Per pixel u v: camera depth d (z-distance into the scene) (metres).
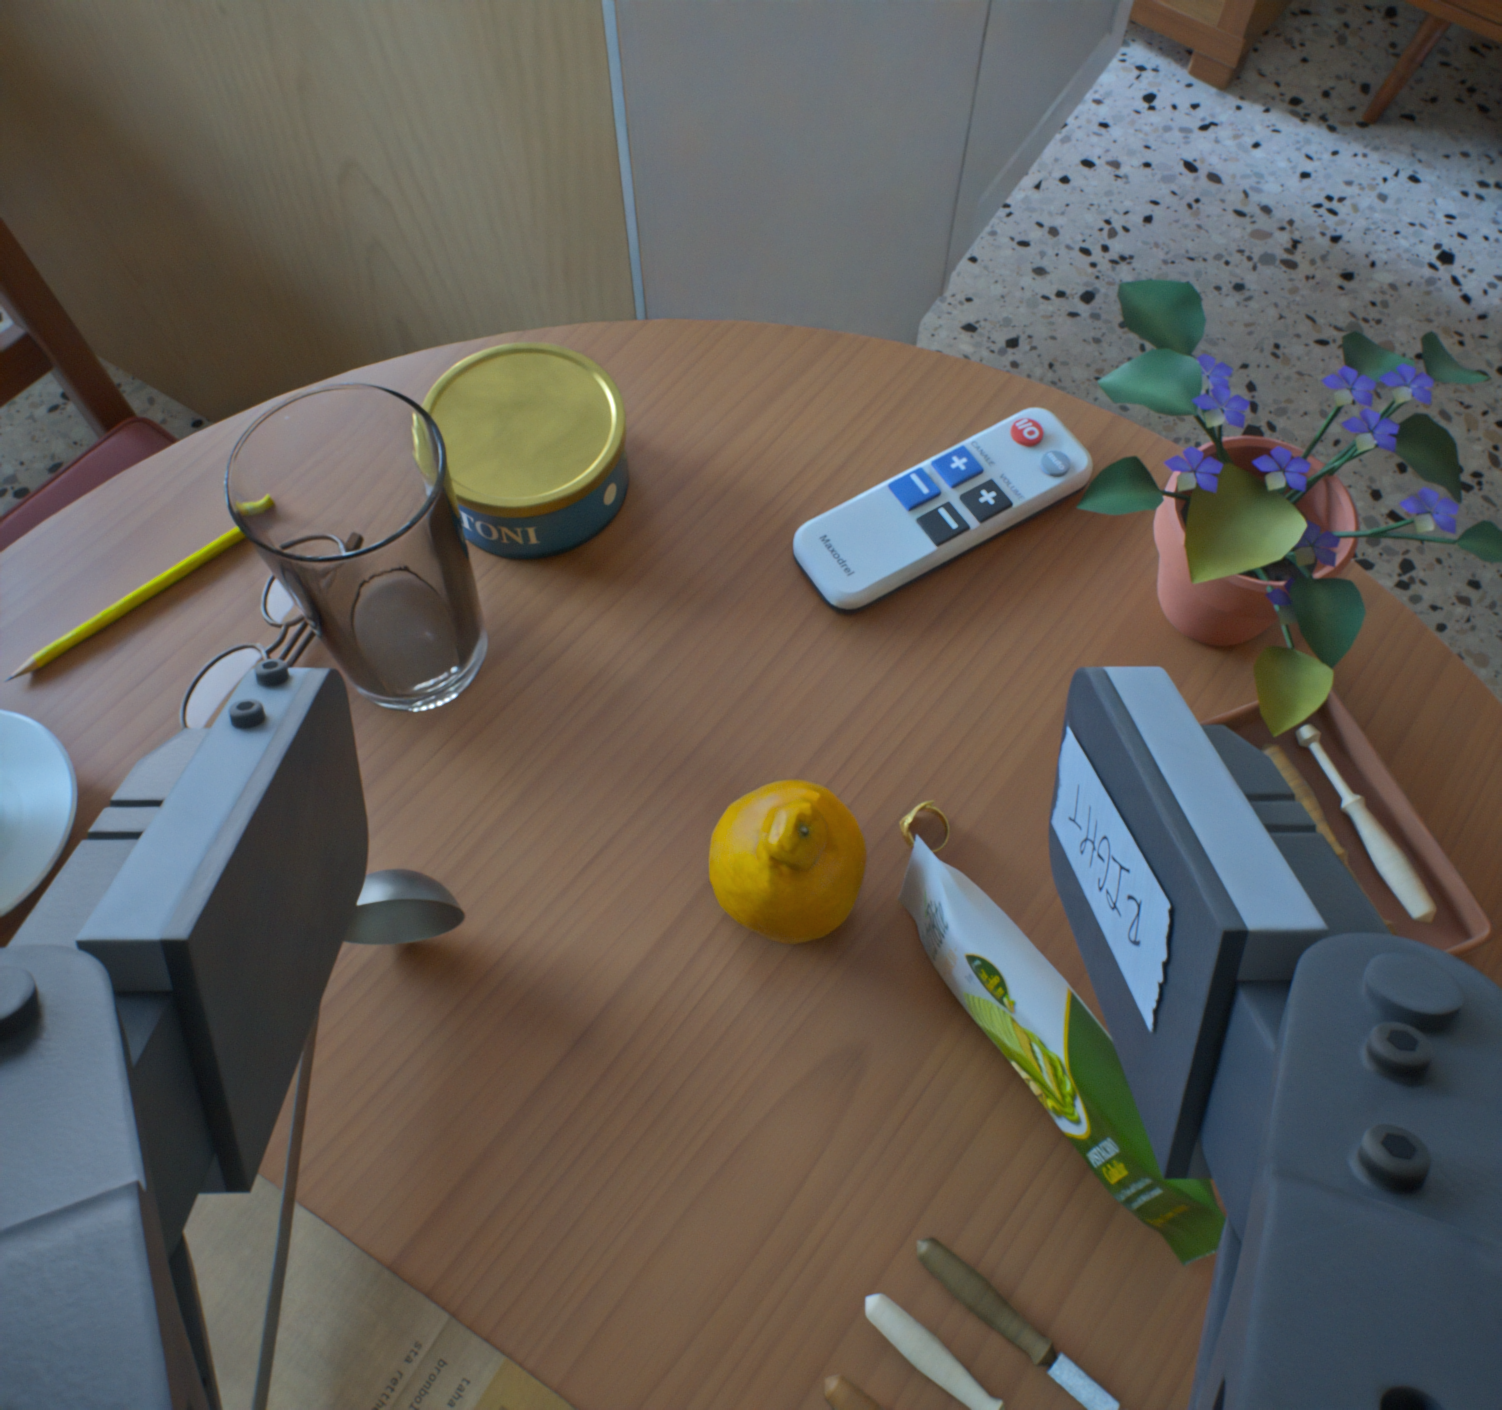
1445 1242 0.054
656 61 0.831
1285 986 0.082
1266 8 1.922
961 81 1.338
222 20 0.996
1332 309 1.787
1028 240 1.849
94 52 1.140
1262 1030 0.078
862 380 0.752
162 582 0.680
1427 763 0.637
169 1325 0.055
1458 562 1.591
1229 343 1.758
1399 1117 0.066
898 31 1.139
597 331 0.770
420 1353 0.513
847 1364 0.514
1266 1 1.901
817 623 0.675
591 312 1.020
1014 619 0.676
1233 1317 0.059
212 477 0.719
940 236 1.527
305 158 1.080
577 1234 0.537
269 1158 0.551
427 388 0.749
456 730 0.646
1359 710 0.651
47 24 1.148
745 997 0.583
